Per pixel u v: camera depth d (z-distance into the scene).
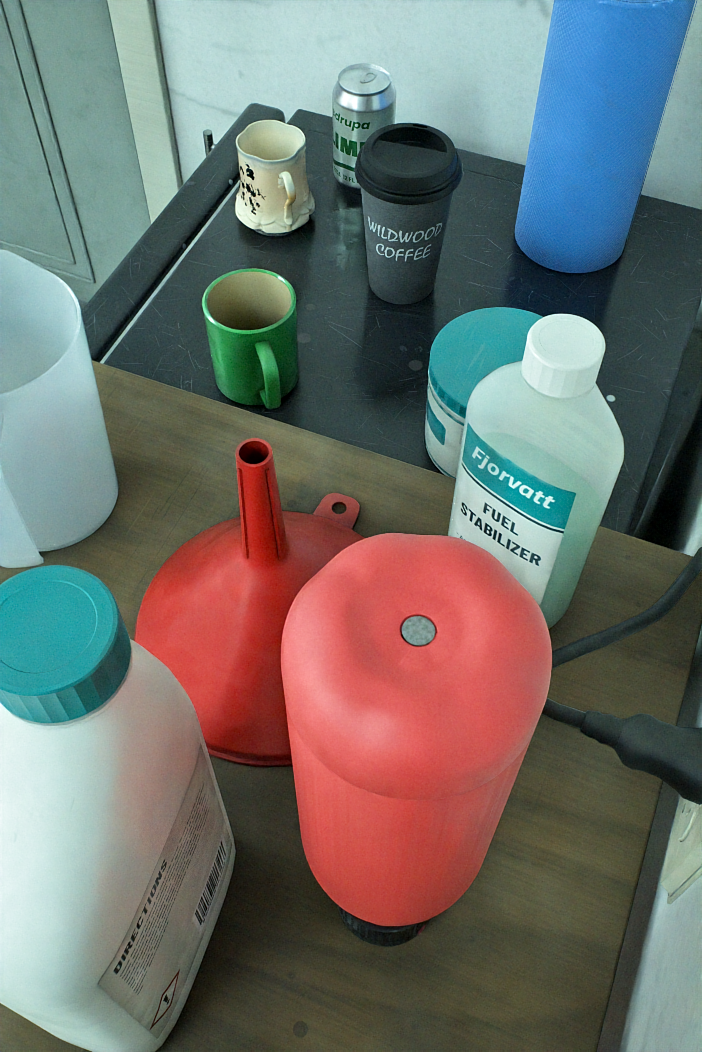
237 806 0.481
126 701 0.290
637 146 0.917
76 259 1.794
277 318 0.929
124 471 0.596
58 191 1.673
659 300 1.011
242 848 0.469
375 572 0.255
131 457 0.602
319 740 0.243
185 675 0.488
